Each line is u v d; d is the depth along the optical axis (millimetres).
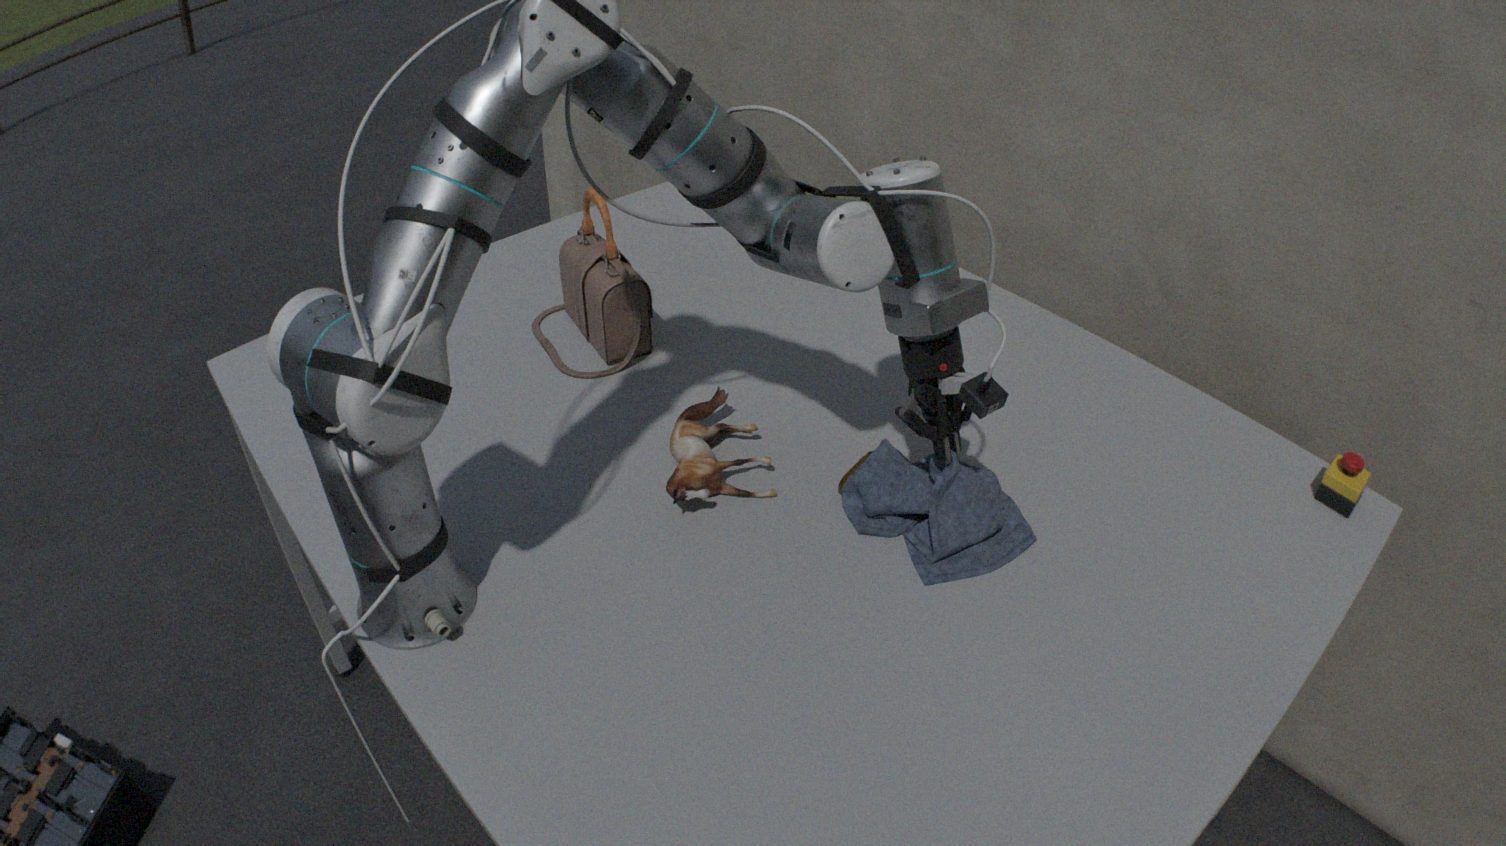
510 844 883
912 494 1242
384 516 986
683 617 1138
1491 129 1065
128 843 1662
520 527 1264
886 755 975
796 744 990
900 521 1248
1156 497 1296
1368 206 1310
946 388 1133
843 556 1219
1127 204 1708
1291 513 1258
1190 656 1060
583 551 1228
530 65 841
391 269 843
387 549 997
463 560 1212
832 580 1185
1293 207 1430
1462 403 1287
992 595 1158
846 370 1556
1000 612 1135
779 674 1068
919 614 1137
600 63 958
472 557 1217
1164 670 1046
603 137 3021
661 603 1156
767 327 1663
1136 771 936
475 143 839
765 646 1101
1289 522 1242
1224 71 1421
